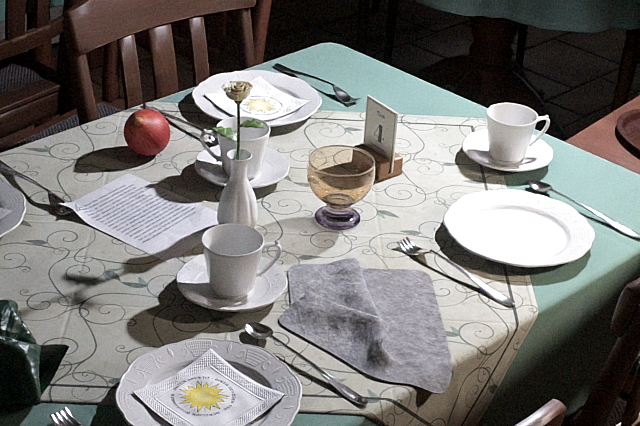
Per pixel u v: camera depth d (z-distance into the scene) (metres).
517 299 1.809
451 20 4.671
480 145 2.169
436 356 1.682
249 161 2.009
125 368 1.628
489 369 1.743
